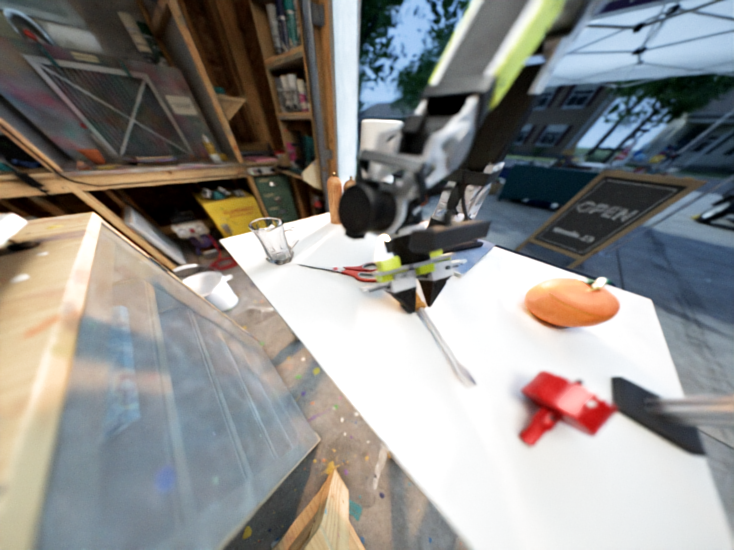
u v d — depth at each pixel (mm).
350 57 937
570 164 3053
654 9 1994
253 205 1588
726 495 656
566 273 406
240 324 1138
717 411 155
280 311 288
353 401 196
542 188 3142
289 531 509
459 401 200
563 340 268
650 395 203
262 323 1151
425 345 252
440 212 421
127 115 1138
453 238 178
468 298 330
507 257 451
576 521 140
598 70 2706
